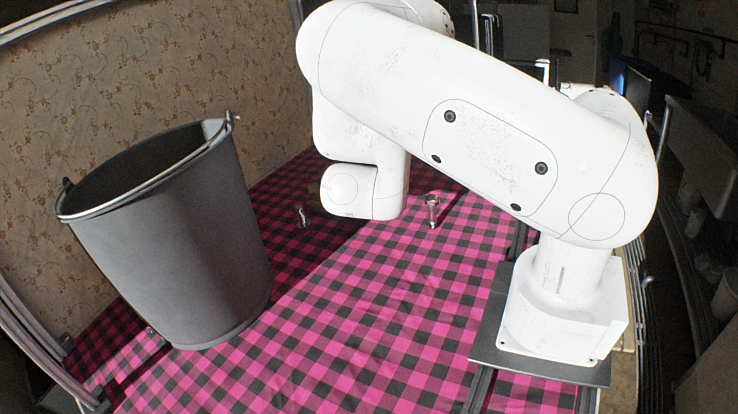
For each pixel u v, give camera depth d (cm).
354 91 18.8
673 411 71.6
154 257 30.1
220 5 61.7
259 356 39.4
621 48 337.0
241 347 40.8
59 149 37.0
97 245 26.8
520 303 31.3
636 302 124.9
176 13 52.3
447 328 40.2
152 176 48.8
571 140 13.2
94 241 26.4
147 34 48.0
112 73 43.7
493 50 157.0
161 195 28.5
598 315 26.3
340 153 38.3
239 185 40.7
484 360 32.6
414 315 42.9
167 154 49.2
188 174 30.7
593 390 26.3
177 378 35.9
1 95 23.5
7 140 26.6
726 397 39.6
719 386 45.1
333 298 47.5
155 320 35.3
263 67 79.4
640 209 12.8
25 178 31.2
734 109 107.1
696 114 125.1
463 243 54.1
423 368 35.7
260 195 78.8
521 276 32.9
